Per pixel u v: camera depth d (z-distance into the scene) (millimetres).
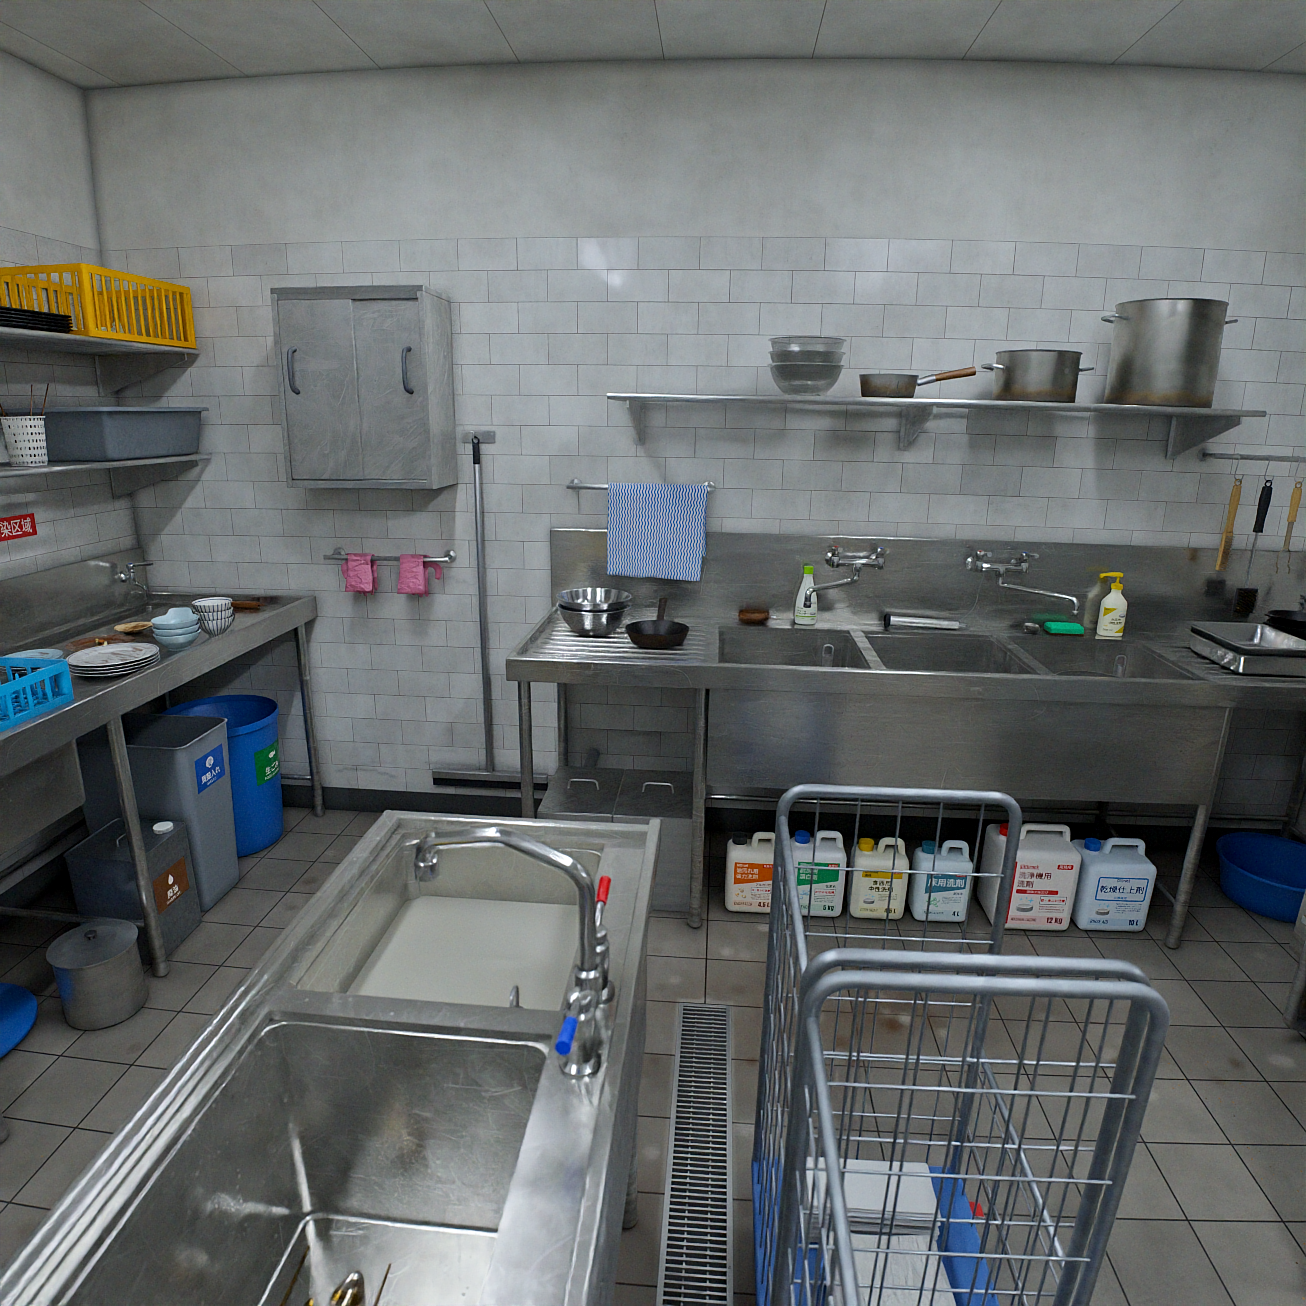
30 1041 2009
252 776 2875
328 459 2651
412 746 3195
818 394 2505
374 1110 988
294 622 2904
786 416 2747
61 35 2220
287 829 3134
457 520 2936
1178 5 1998
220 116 2623
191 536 3034
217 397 2882
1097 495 2732
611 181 2591
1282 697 2187
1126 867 2487
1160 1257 1508
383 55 2445
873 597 2869
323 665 3133
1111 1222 942
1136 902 2506
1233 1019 2154
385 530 2967
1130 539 2762
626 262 2655
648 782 2735
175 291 2671
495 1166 996
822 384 2457
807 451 2773
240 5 2103
